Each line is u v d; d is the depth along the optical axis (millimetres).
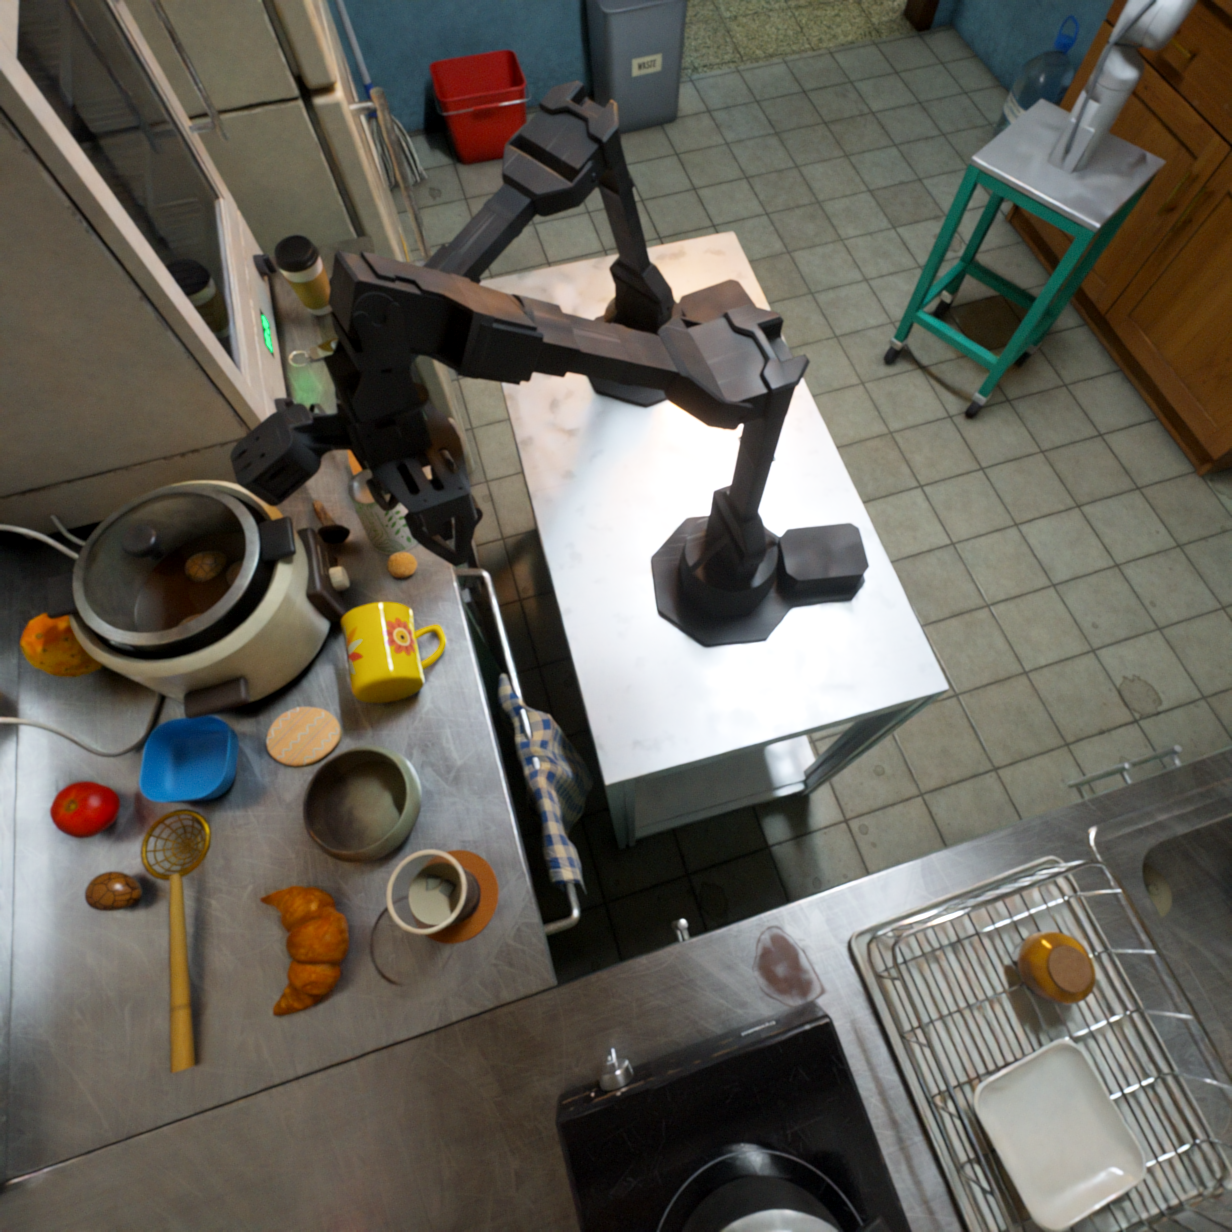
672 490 1069
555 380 1152
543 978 775
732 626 972
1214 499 2031
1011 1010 759
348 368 437
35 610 947
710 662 961
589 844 1656
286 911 759
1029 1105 707
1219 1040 750
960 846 829
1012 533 1986
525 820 1678
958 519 2004
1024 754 1741
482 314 421
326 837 821
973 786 1710
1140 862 820
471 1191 700
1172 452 2095
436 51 2466
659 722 928
